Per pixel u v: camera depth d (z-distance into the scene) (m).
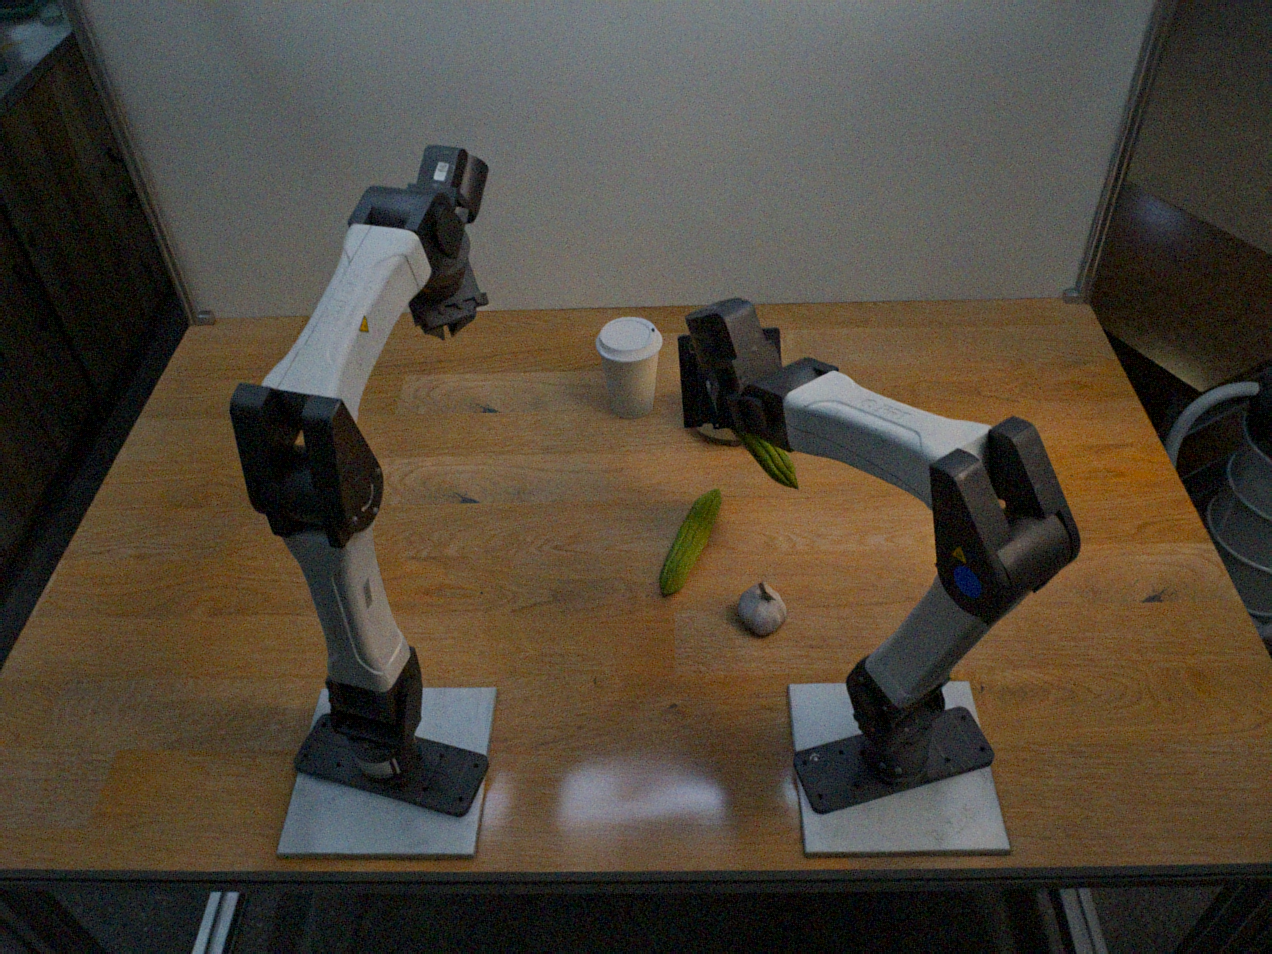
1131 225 2.735
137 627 1.264
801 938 1.868
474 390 1.573
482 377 1.595
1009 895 1.909
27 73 2.613
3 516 2.496
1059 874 1.015
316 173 1.556
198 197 1.585
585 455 1.458
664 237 1.625
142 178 1.542
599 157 1.534
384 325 0.879
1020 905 1.894
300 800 1.074
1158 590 1.245
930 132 1.499
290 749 1.132
